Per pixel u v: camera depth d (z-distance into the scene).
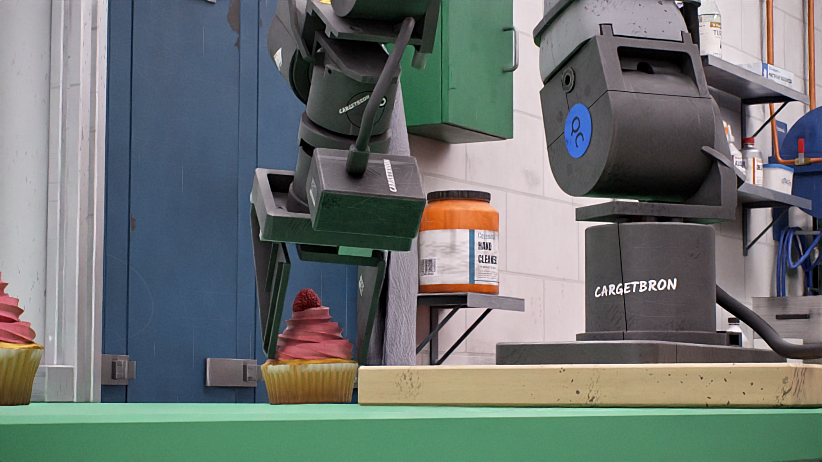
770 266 6.106
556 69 0.915
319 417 0.421
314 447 0.418
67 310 1.818
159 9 2.660
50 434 0.341
